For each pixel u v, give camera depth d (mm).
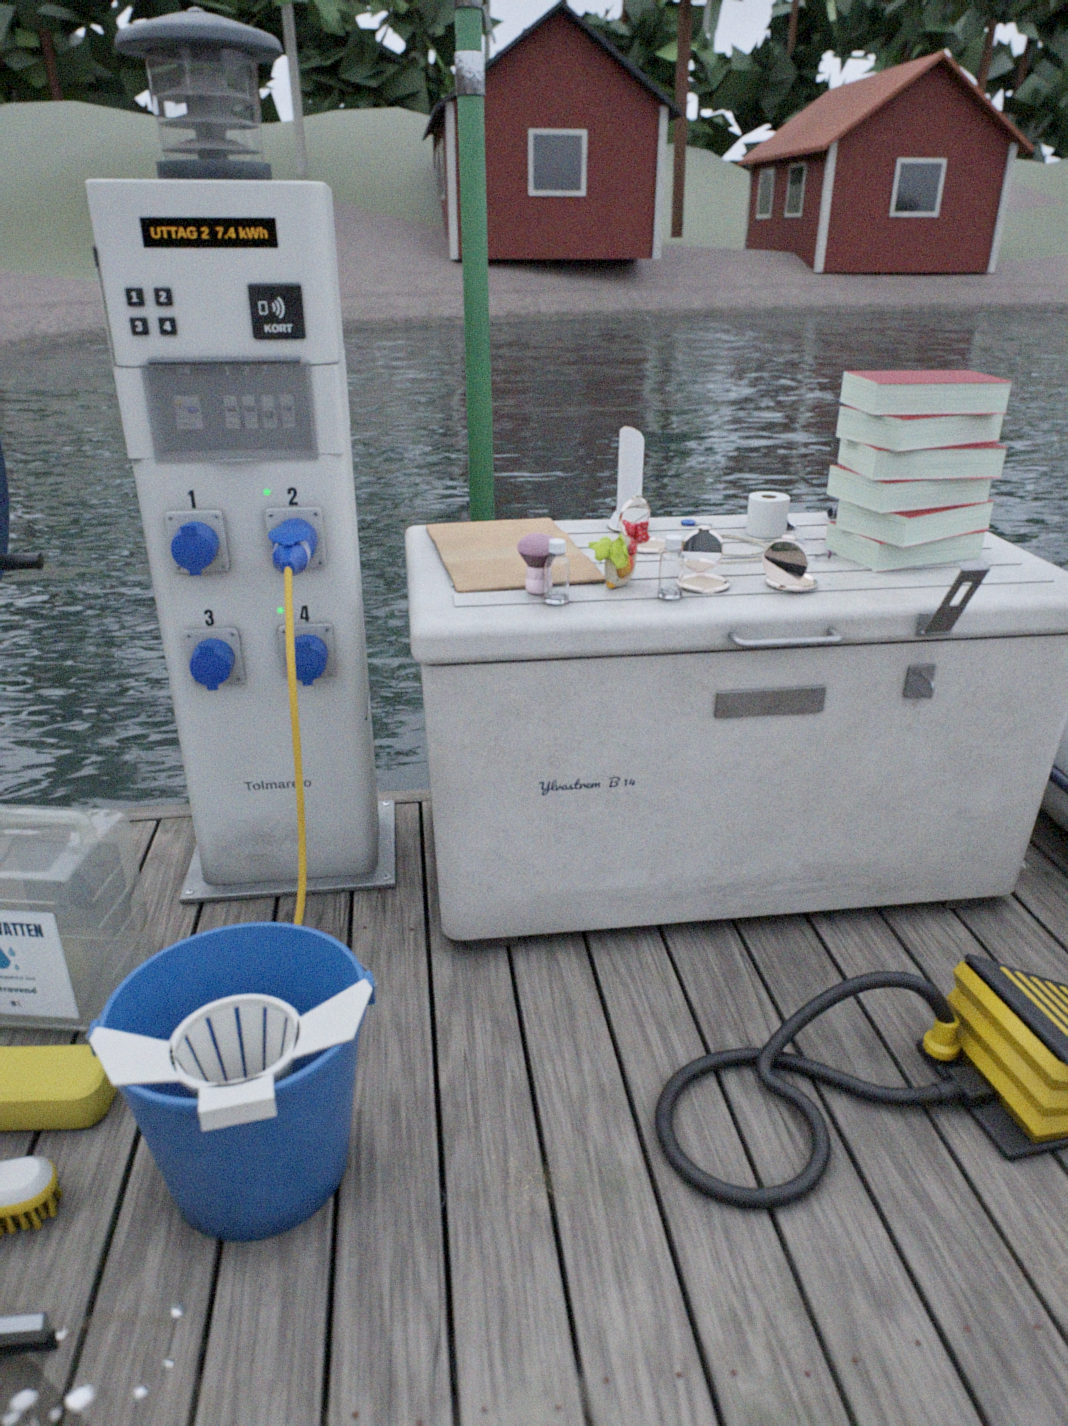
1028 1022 1219
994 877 1626
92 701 3453
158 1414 954
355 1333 1024
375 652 3862
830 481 1559
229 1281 1074
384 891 1710
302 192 1281
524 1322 1034
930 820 1555
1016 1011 1239
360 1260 1097
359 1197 1168
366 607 4325
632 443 1636
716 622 1341
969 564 1279
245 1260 1096
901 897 1619
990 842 1591
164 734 3228
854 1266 1092
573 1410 957
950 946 1583
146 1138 1063
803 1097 1267
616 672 1365
